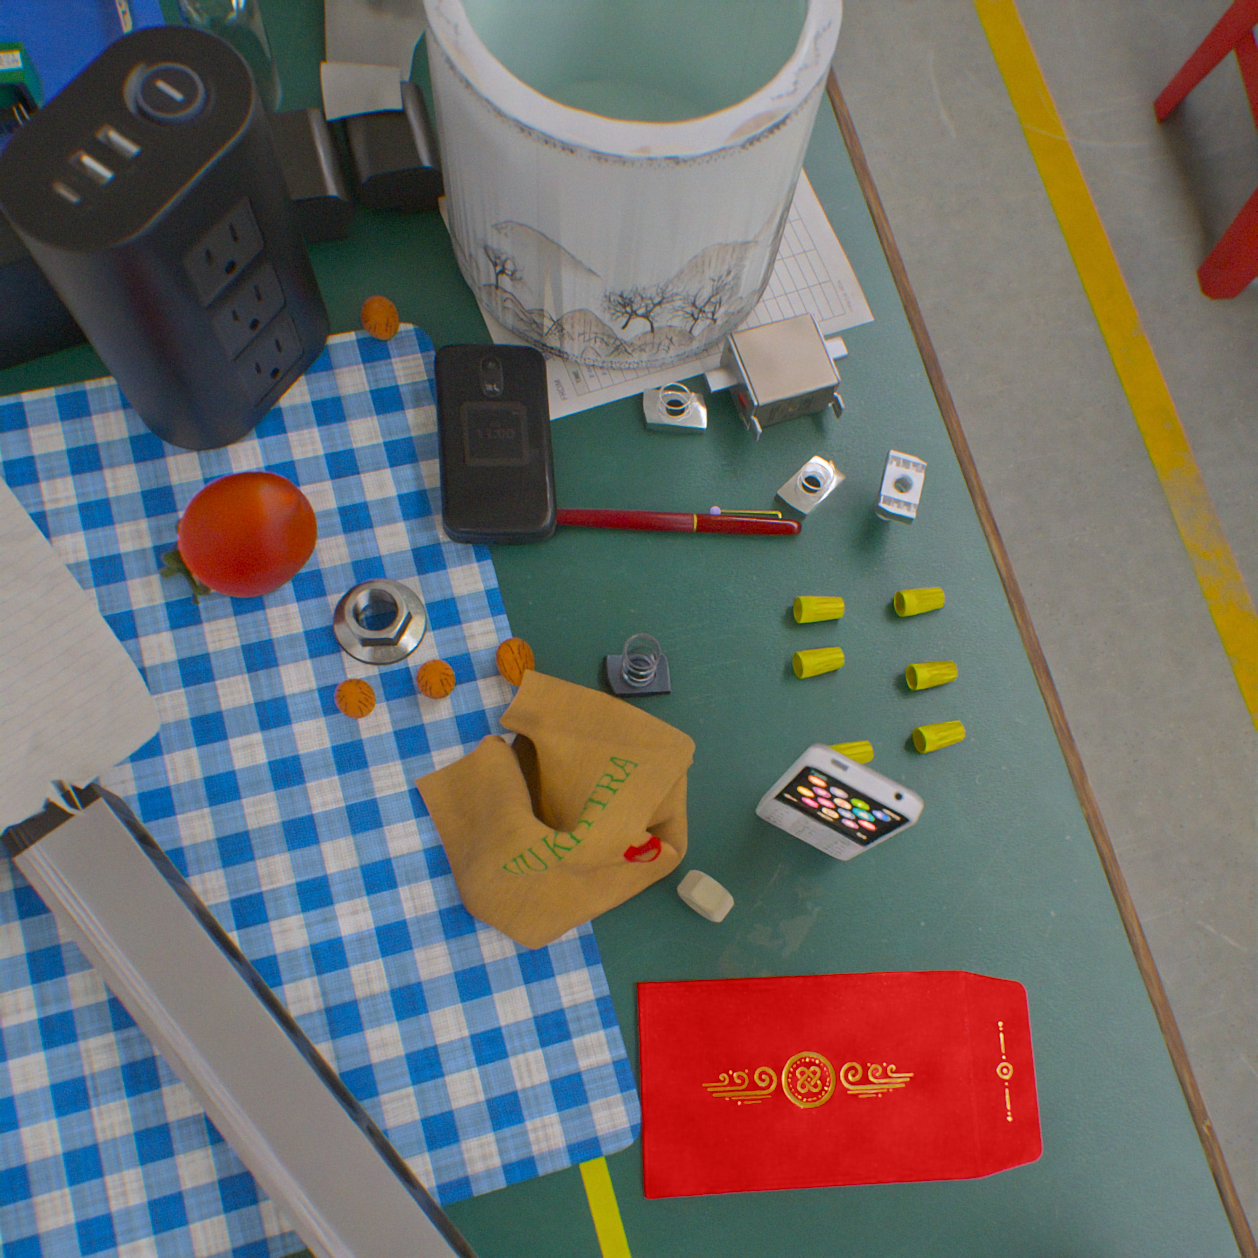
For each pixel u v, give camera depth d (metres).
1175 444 1.536
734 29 0.600
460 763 0.569
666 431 0.632
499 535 0.593
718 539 0.623
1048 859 0.605
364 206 0.642
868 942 0.585
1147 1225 0.571
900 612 0.623
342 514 0.600
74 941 0.541
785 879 0.587
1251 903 1.411
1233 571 1.505
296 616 0.586
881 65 1.614
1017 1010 0.585
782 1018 0.569
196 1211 0.523
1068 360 1.546
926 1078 0.572
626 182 0.495
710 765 0.596
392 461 0.610
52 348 0.599
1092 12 1.675
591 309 0.581
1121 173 1.620
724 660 0.609
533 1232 0.538
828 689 0.612
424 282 0.636
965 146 1.600
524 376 0.608
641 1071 0.556
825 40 0.505
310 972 0.550
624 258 0.543
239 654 0.579
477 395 0.602
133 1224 0.519
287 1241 0.524
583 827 0.509
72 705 0.559
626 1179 0.548
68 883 0.504
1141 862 1.406
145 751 0.564
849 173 0.682
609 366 0.627
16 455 0.588
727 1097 0.558
